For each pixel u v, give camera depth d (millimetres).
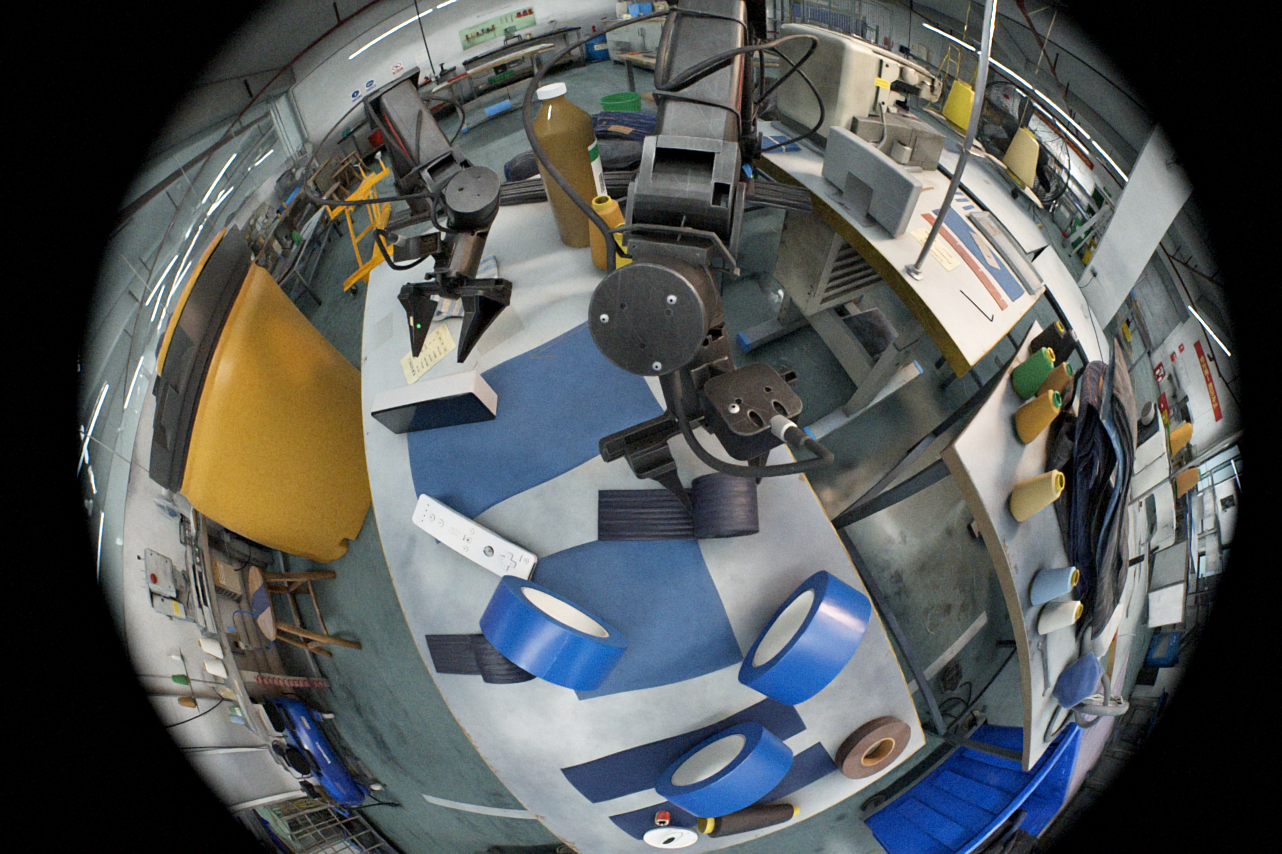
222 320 342
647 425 303
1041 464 351
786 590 345
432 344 485
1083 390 264
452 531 354
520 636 236
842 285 800
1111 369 194
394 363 481
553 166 205
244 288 435
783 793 233
